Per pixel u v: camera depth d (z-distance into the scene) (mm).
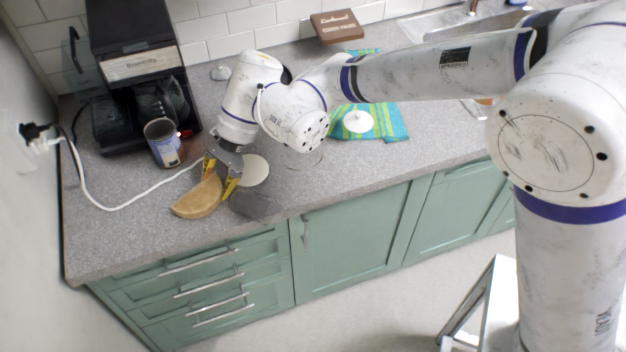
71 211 1075
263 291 1493
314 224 1279
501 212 1722
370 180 1126
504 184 1532
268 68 927
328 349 1750
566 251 516
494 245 2021
